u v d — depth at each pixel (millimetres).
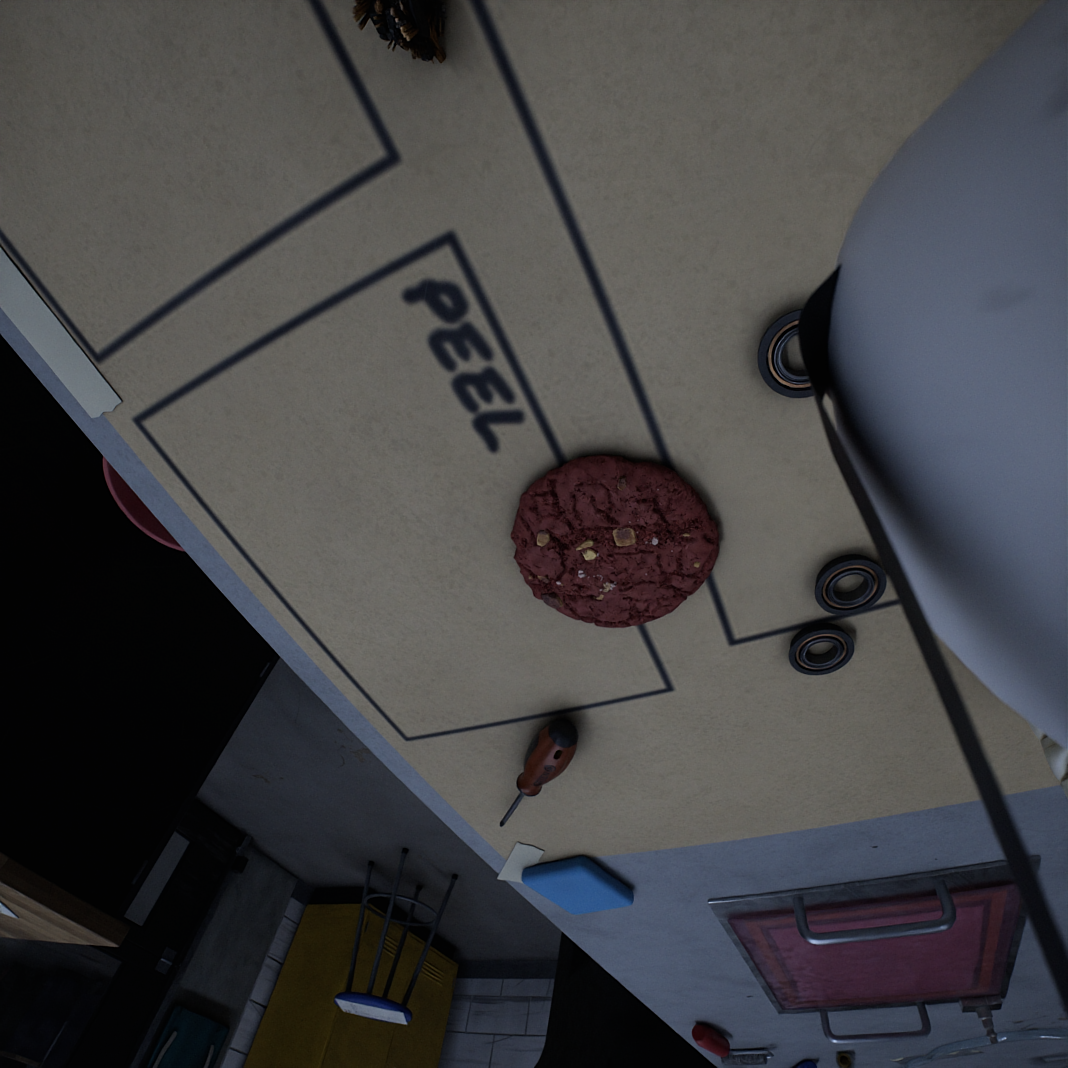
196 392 252
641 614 285
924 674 306
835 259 192
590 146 181
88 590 1128
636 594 275
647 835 438
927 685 310
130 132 189
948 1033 724
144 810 1106
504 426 247
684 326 214
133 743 1128
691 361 221
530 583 284
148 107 184
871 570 261
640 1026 1281
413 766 415
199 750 1264
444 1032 2920
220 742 1323
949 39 151
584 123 177
